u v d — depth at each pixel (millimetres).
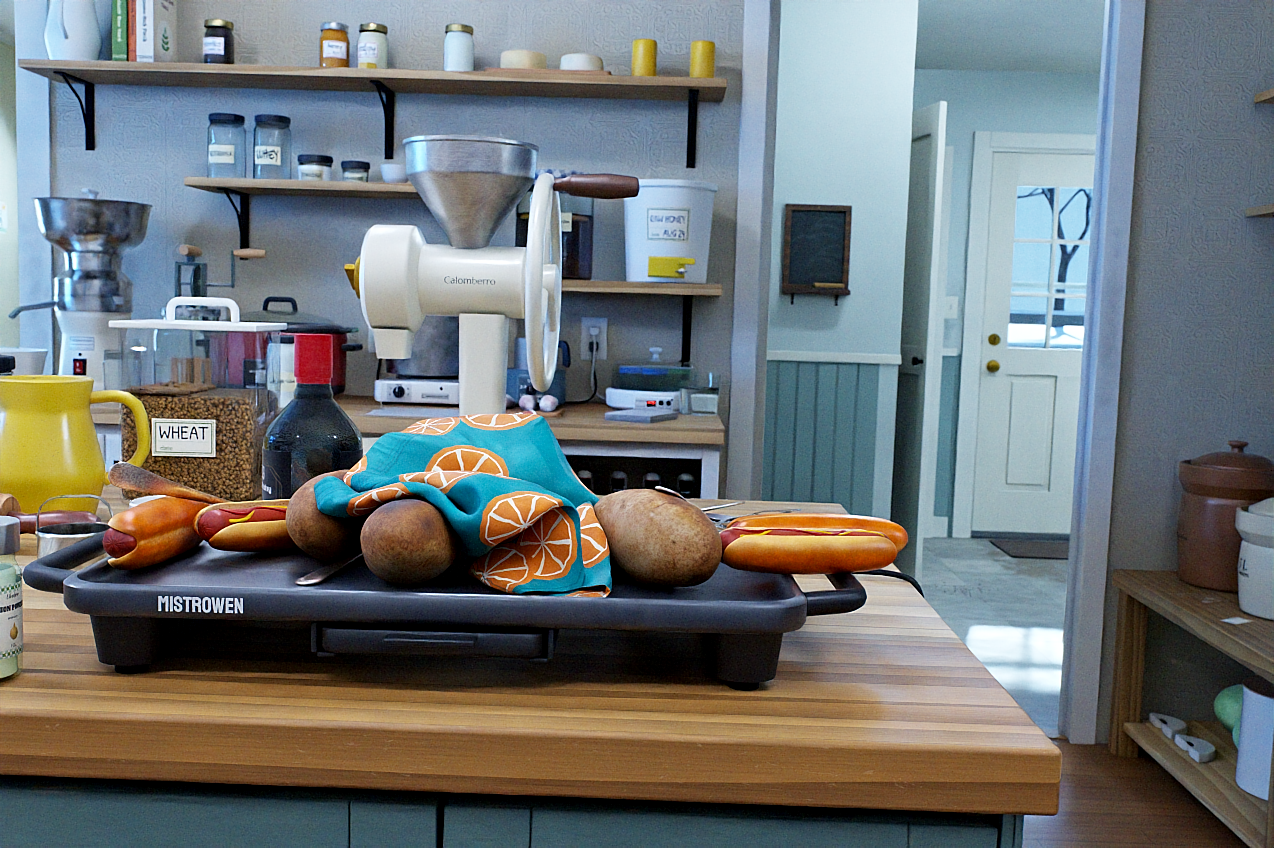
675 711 801
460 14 3305
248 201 3360
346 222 3364
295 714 772
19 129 3346
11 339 6440
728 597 876
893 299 5093
